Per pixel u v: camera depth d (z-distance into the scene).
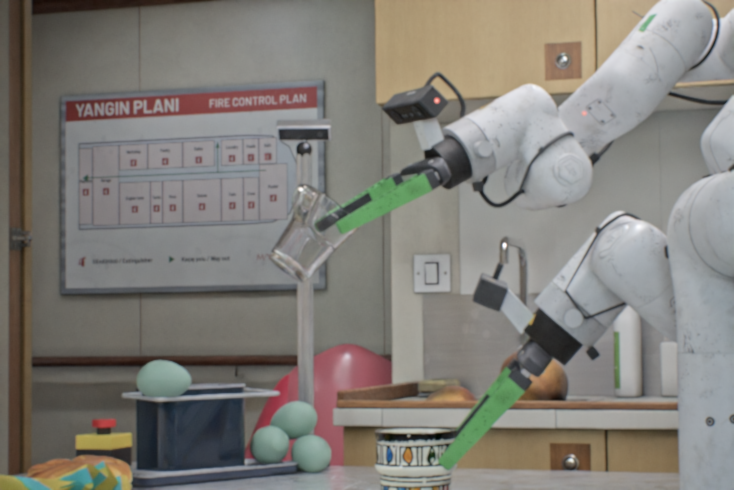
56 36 4.804
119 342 4.691
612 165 3.156
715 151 1.547
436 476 1.617
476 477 2.382
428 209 3.274
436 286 3.255
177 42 4.680
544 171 1.869
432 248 3.268
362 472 2.484
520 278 3.112
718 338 1.371
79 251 4.732
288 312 4.532
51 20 4.812
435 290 3.255
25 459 3.606
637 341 3.032
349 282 4.480
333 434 3.402
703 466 1.375
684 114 3.118
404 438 1.610
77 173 4.746
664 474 2.403
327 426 3.405
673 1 1.960
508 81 2.906
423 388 3.126
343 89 4.513
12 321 3.576
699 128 3.108
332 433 3.403
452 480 2.339
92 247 4.719
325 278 4.496
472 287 3.232
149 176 4.673
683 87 2.824
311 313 2.593
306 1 4.560
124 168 4.699
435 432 1.614
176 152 4.650
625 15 2.846
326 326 4.494
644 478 2.343
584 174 1.872
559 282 1.614
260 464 2.516
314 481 2.346
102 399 4.699
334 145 4.513
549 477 2.371
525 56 2.899
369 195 1.890
